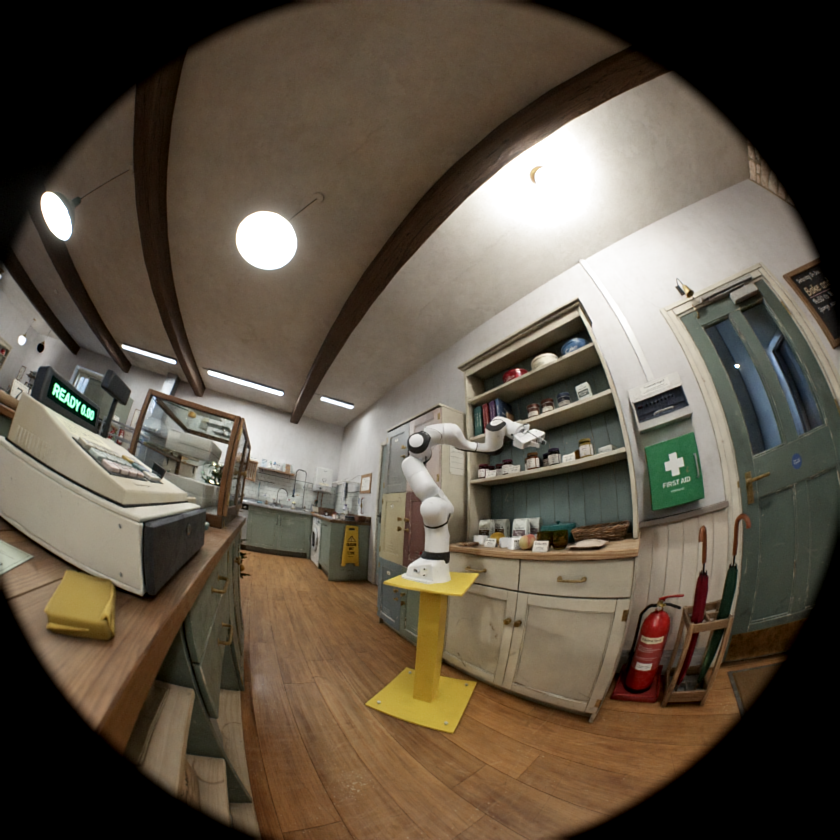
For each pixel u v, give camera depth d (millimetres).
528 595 768
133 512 115
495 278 1708
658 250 677
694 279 487
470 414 1726
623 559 506
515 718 378
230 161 501
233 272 1488
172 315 1574
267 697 406
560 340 1373
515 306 1918
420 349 2760
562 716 289
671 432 717
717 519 350
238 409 4038
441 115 470
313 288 1866
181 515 225
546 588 717
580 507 1048
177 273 1227
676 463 604
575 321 1177
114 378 201
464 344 2455
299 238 1333
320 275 1730
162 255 881
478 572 1033
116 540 83
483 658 774
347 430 5164
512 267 1564
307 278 1744
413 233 1211
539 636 632
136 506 135
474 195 1021
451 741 304
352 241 1431
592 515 971
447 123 523
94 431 151
